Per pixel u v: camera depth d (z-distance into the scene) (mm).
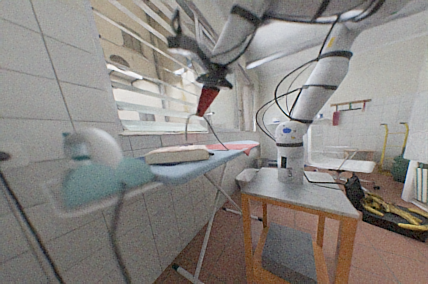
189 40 222
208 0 1011
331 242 804
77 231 405
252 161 2341
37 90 336
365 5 271
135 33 3382
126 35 3204
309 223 978
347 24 333
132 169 208
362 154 2143
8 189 254
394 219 858
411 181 1128
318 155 1690
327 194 405
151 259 629
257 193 441
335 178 1513
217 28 1143
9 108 303
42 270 349
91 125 428
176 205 763
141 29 3459
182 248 815
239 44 282
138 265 574
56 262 369
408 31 1571
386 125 1839
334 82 364
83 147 290
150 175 235
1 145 290
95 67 434
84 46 410
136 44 3434
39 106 339
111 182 183
